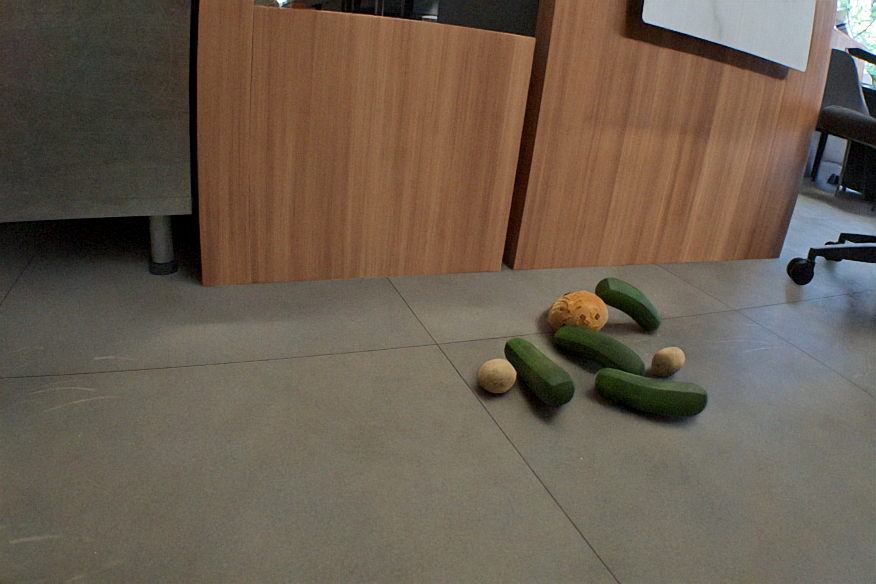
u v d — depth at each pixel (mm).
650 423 664
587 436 630
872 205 2928
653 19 931
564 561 456
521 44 918
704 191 1222
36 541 389
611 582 435
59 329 707
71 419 543
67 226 1084
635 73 1024
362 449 573
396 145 915
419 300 933
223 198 844
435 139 936
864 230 2085
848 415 705
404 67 865
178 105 784
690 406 650
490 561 451
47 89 698
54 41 675
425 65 875
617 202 1137
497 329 864
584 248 1155
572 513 513
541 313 936
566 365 781
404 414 638
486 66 913
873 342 964
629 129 1073
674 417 680
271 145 840
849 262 1527
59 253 948
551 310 857
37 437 506
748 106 1171
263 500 487
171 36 738
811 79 1219
